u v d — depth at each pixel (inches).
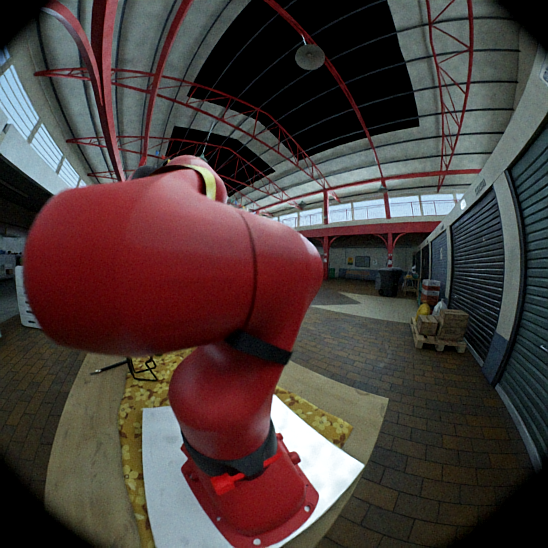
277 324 4.02
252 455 2.71
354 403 9.40
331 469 3.15
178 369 4.14
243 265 3.00
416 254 271.16
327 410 9.18
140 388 8.02
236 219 3.37
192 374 3.78
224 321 2.82
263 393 3.46
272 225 4.46
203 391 3.23
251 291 3.15
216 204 3.34
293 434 6.52
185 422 2.44
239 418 2.78
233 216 3.37
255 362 3.87
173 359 14.74
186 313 2.14
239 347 3.09
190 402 2.86
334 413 8.66
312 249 5.82
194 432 2.35
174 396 3.01
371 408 8.15
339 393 11.29
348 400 10.00
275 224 4.73
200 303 2.32
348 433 6.09
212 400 3.03
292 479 2.17
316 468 3.42
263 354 3.51
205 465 1.99
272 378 3.74
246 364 3.92
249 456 2.65
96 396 4.18
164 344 2.01
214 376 3.77
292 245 4.54
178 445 3.99
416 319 74.18
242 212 3.92
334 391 11.73
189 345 2.54
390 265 296.31
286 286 3.98
